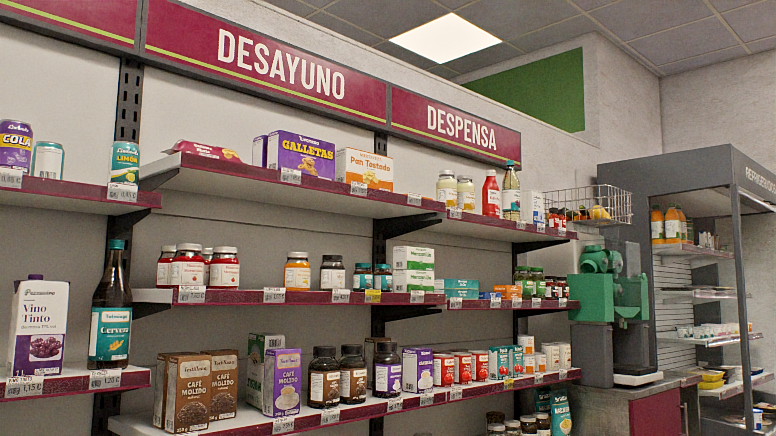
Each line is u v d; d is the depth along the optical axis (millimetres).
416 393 1812
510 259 2793
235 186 1532
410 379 1834
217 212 1700
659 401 2566
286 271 1532
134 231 1523
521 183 3037
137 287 1517
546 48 4134
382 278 1747
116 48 1484
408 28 3882
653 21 3737
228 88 1755
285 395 1458
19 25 1356
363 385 1646
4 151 1131
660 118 4622
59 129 1414
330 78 1999
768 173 3609
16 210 1335
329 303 1542
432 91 2566
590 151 3660
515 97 4281
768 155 4069
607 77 3944
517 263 2946
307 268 1540
